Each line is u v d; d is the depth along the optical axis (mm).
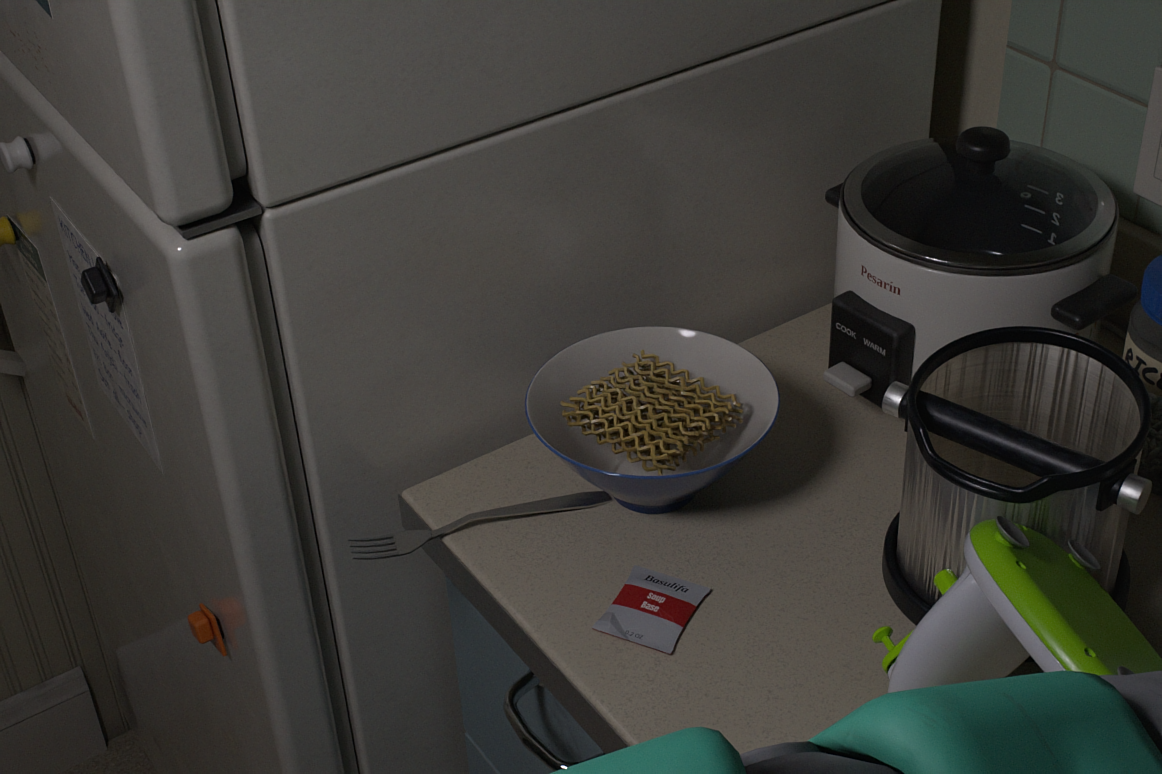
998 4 1397
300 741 1329
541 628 1104
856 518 1187
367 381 1191
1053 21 1347
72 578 2073
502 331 1246
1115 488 998
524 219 1206
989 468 1170
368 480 1238
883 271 1216
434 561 1217
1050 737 296
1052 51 1360
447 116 1121
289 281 1109
